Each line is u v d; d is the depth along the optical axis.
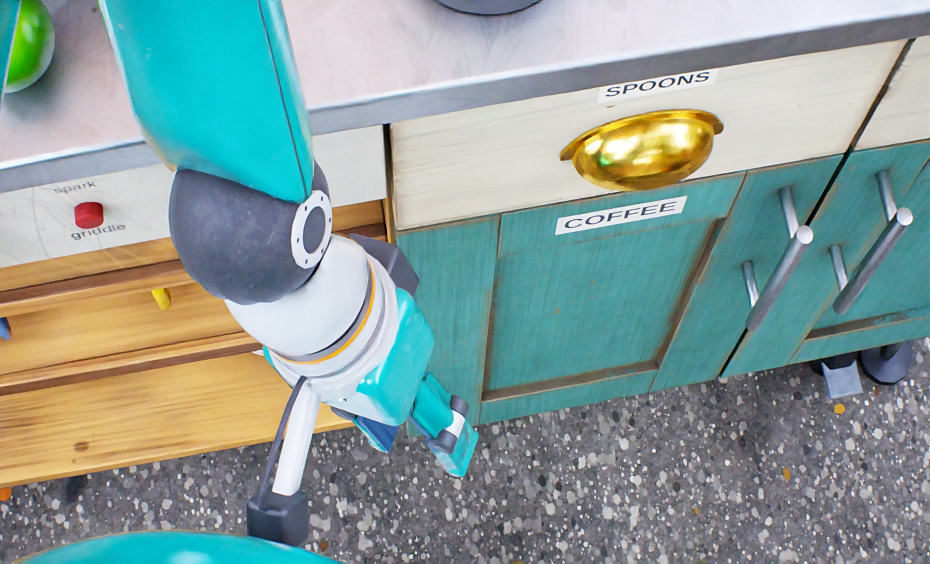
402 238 0.921
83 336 1.122
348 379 0.681
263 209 0.584
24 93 0.722
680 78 0.790
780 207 0.996
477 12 0.735
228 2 0.521
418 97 0.729
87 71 0.726
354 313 0.654
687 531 1.583
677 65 0.749
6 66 0.418
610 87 0.785
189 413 1.343
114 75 0.725
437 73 0.727
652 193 0.932
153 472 1.597
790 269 0.975
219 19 0.522
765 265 1.101
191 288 1.136
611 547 1.577
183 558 0.622
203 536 0.634
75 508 1.583
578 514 1.588
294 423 0.687
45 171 0.722
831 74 0.821
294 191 0.584
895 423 1.624
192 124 0.545
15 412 1.341
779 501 1.594
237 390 1.350
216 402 1.347
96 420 1.339
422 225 0.908
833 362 1.533
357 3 0.740
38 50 0.692
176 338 1.122
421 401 0.740
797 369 1.643
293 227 0.591
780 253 1.083
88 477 1.594
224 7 0.520
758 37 0.738
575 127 0.823
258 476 1.598
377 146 0.798
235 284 0.597
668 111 0.823
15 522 1.576
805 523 1.587
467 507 1.590
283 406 1.346
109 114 0.719
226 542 0.631
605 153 0.830
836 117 0.876
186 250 0.598
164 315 1.128
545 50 0.732
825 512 1.591
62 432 1.335
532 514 1.588
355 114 0.733
